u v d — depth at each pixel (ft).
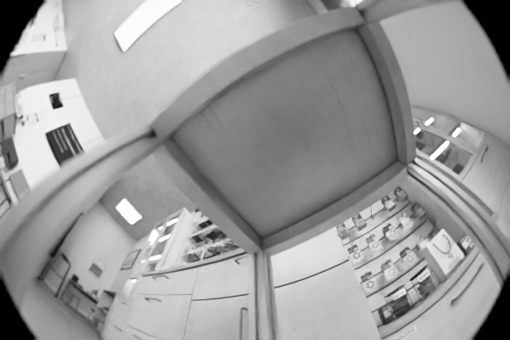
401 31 1.686
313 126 0.822
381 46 0.467
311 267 1.507
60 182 0.196
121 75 5.196
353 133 0.835
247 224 1.147
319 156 0.906
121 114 6.195
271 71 0.687
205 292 1.873
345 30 0.508
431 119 2.349
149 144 0.623
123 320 2.088
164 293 2.150
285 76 0.699
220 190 1.004
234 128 0.826
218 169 0.936
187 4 3.881
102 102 5.675
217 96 0.706
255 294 0.827
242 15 4.458
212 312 1.529
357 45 0.576
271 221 1.137
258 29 4.832
